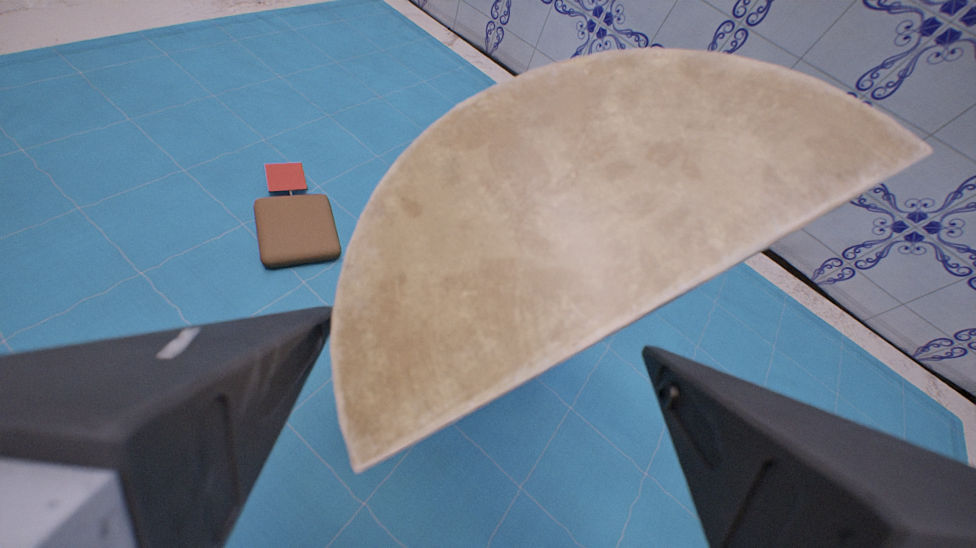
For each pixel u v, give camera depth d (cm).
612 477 21.4
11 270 18.8
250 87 30.3
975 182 27.3
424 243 8.7
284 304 21.6
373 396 7.8
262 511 16.5
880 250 32.6
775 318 32.6
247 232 23.4
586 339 7.6
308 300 22.1
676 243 8.0
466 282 8.3
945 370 34.4
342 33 37.9
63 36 28.0
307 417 18.9
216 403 5.3
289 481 17.3
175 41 30.8
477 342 7.8
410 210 9.0
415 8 45.1
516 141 9.3
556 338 7.7
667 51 9.7
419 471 19.0
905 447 5.6
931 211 29.5
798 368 30.1
